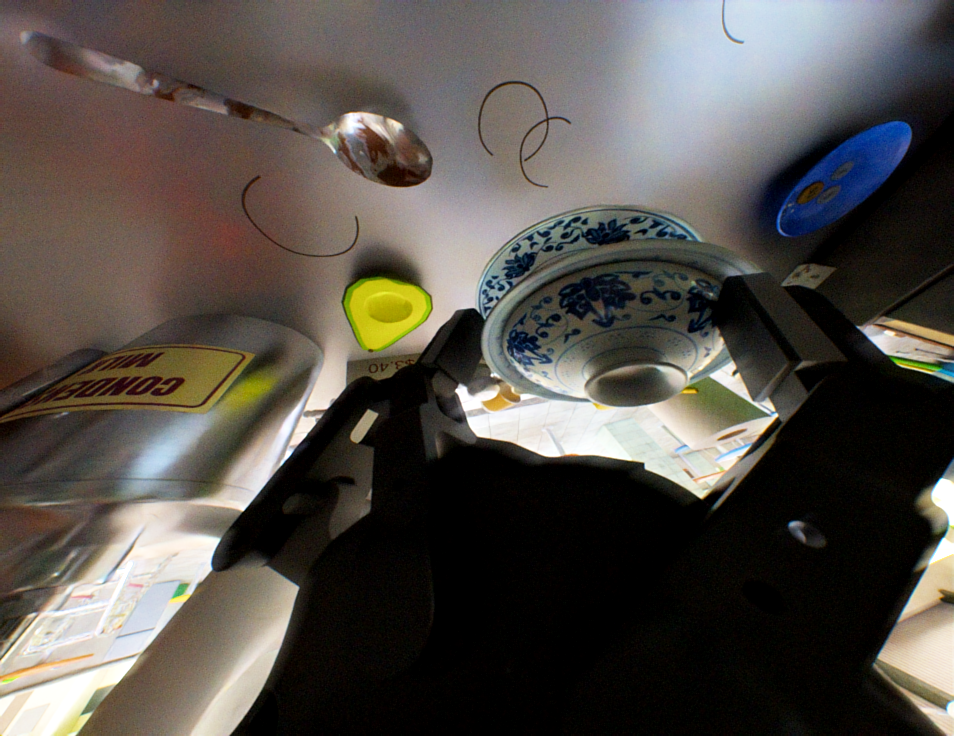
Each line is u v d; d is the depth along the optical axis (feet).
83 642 13.163
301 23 0.416
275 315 0.783
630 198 0.764
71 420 0.403
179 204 0.545
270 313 0.775
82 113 0.432
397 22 0.436
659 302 0.234
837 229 1.072
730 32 0.541
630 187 0.739
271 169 0.537
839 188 0.885
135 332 0.724
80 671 12.364
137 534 0.408
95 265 0.590
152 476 0.388
